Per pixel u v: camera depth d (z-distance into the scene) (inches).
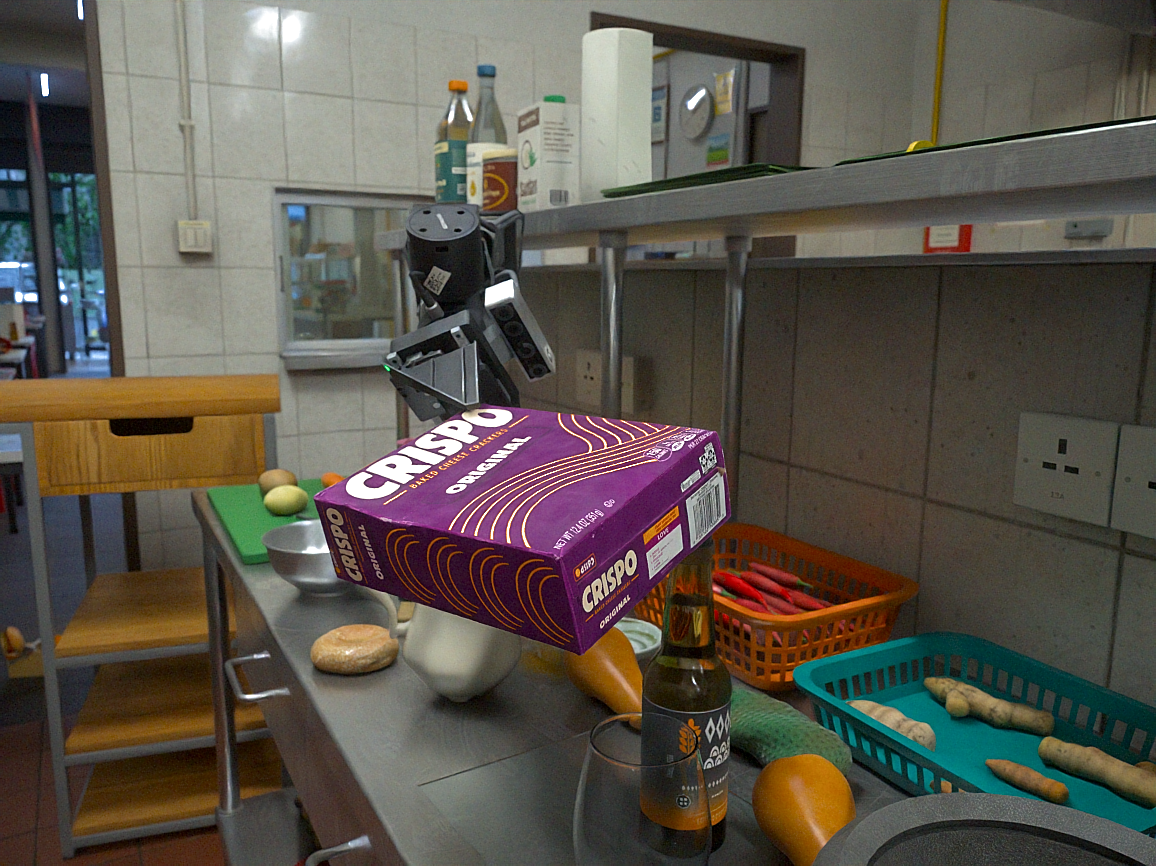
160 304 99.85
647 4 123.22
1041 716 29.97
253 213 103.05
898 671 32.95
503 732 30.40
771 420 44.48
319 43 103.65
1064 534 31.64
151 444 72.60
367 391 112.68
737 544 47.57
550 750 29.24
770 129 143.29
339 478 61.23
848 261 39.09
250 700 42.15
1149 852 16.34
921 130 148.73
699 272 48.63
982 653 33.15
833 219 31.57
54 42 320.72
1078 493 29.51
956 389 34.98
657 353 52.72
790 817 22.70
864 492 39.53
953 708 30.81
